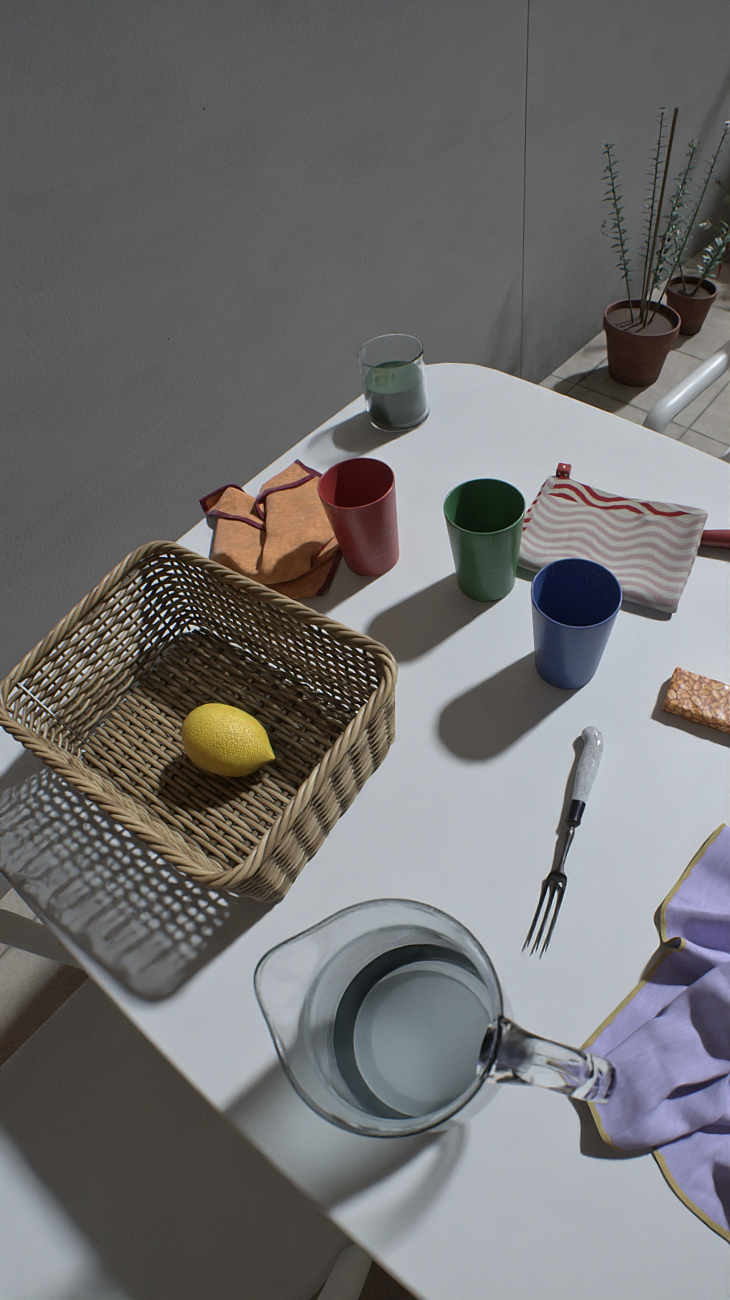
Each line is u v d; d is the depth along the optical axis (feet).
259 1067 1.464
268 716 1.911
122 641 1.897
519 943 1.583
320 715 1.907
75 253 2.541
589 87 4.573
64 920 1.651
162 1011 1.532
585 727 1.830
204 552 2.283
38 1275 1.982
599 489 2.338
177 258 2.917
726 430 6.088
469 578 2.004
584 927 1.594
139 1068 2.318
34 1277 1.979
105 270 2.681
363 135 3.325
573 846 1.696
